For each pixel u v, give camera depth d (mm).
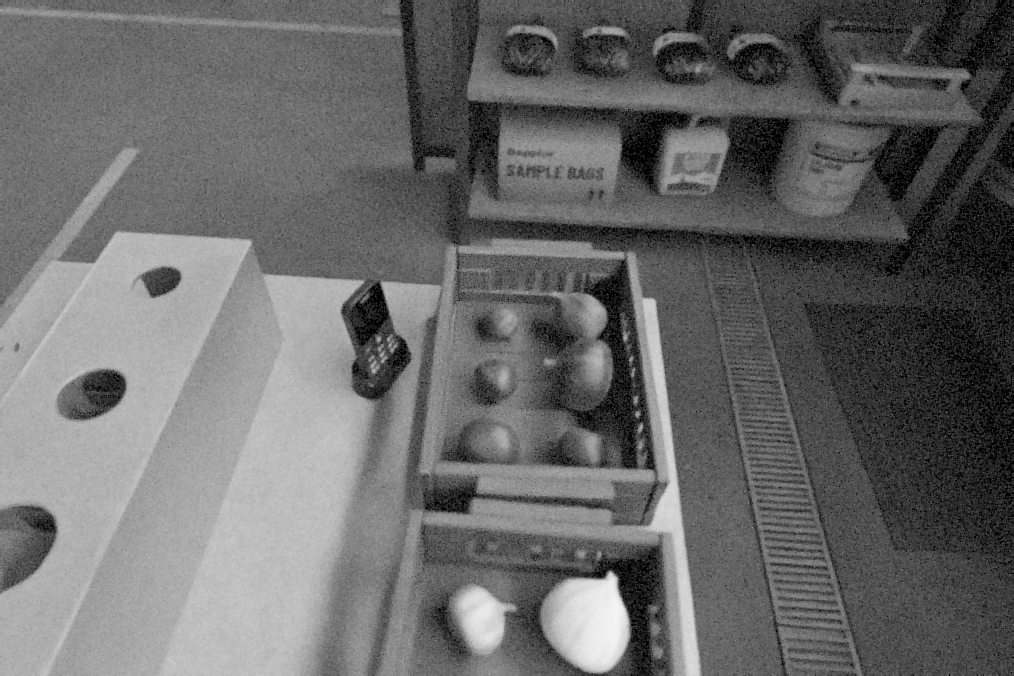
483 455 639
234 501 666
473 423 652
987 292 2142
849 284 2150
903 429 1773
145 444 528
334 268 2138
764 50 1862
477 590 552
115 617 490
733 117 2272
